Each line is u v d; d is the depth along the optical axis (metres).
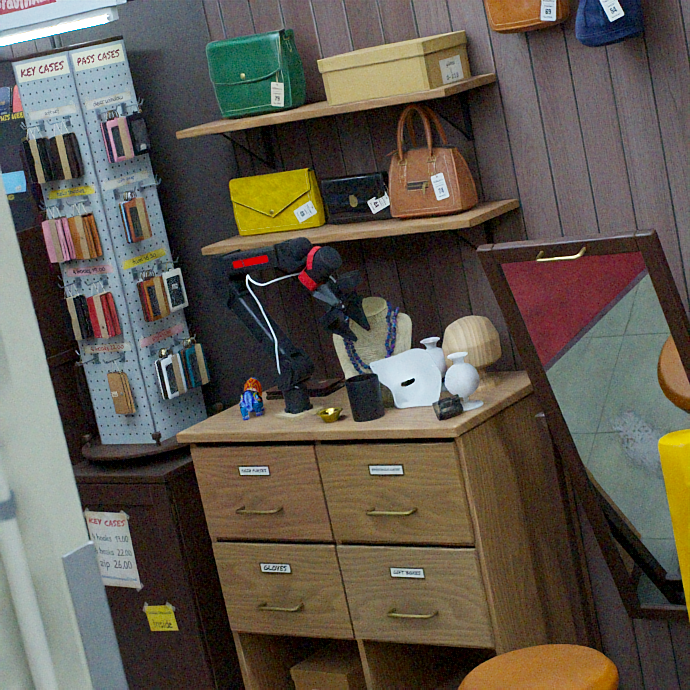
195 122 4.760
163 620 4.745
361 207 4.393
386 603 4.240
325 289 4.213
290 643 4.749
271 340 4.352
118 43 4.679
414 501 4.106
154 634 4.782
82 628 1.304
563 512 4.072
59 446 1.297
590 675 3.580
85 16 4.603
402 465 4.095
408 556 4.161
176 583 4.672
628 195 4.080
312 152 4.568
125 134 4.599
